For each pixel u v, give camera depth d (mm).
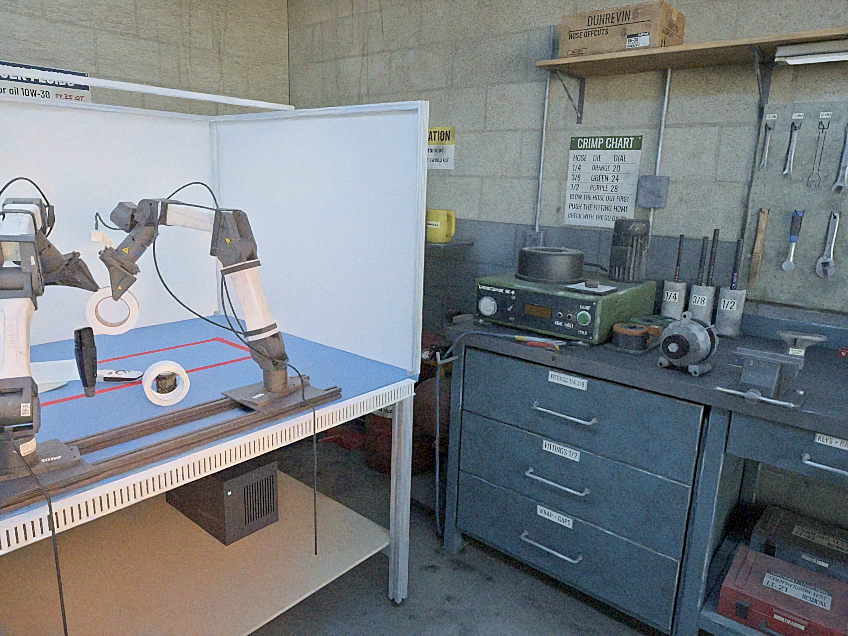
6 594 1663
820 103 1891
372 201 1850
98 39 2754
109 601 1649
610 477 1796
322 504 2169
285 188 2120
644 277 2172
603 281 2165
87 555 1842
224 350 2009
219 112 3269
